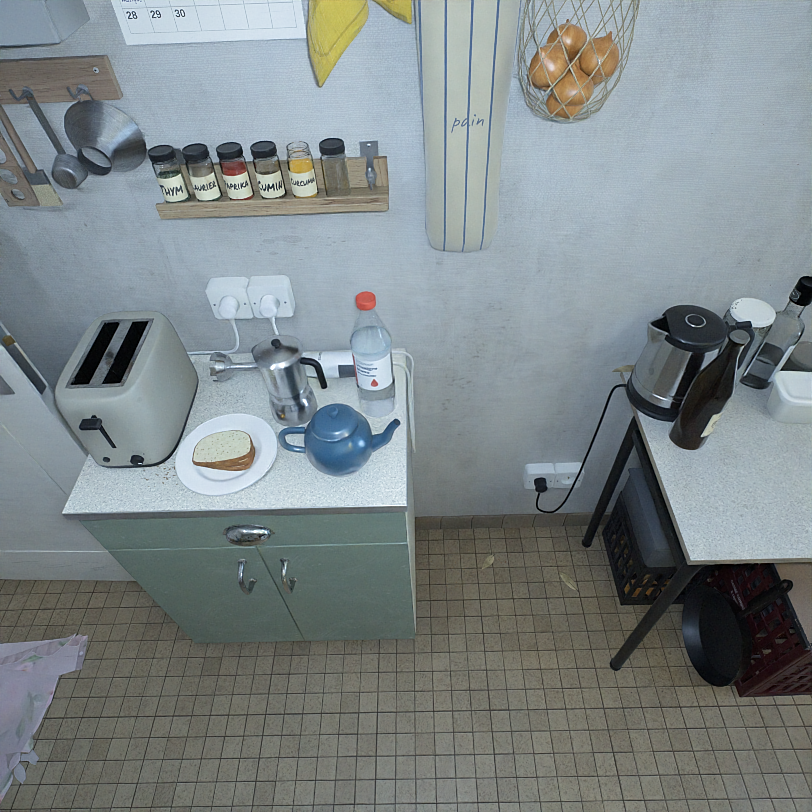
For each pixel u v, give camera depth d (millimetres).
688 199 1041
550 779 1452
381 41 845
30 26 731
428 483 1746
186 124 933
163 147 930
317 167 973
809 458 1173
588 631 1696
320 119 929
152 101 906
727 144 965
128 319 1100
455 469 1690
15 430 1249
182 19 815
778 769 1448
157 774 1491
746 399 1286
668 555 1482
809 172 1004
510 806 1417
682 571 1150
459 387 1419
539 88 871
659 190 1027
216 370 1200
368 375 1066
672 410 1220
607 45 751
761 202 1046
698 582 1617
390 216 1062
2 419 1220
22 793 1474
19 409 1193
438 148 877
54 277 1160
